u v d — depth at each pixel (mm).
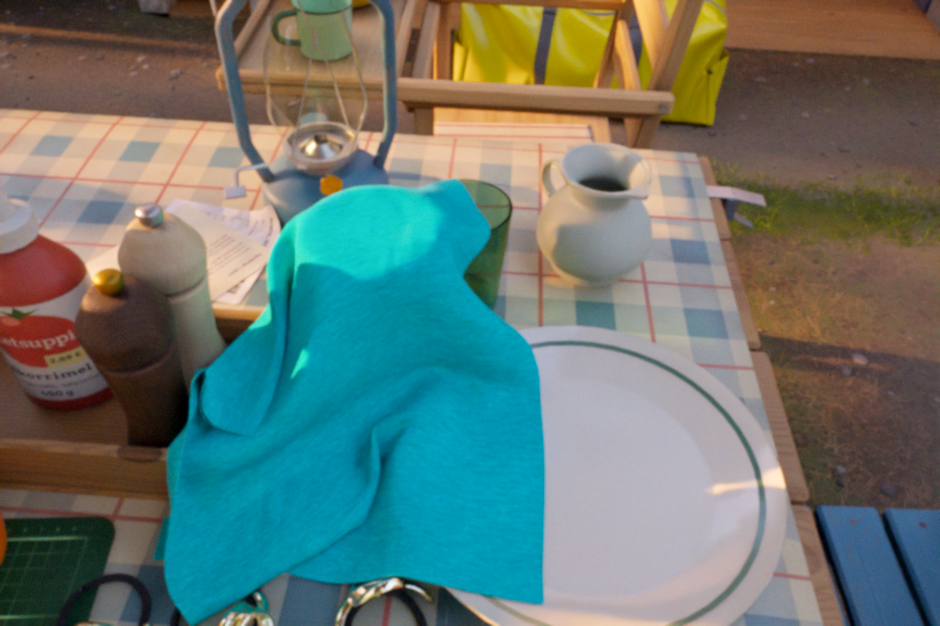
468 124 1230
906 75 2610
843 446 1482
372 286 490
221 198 746
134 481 492
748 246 1918
